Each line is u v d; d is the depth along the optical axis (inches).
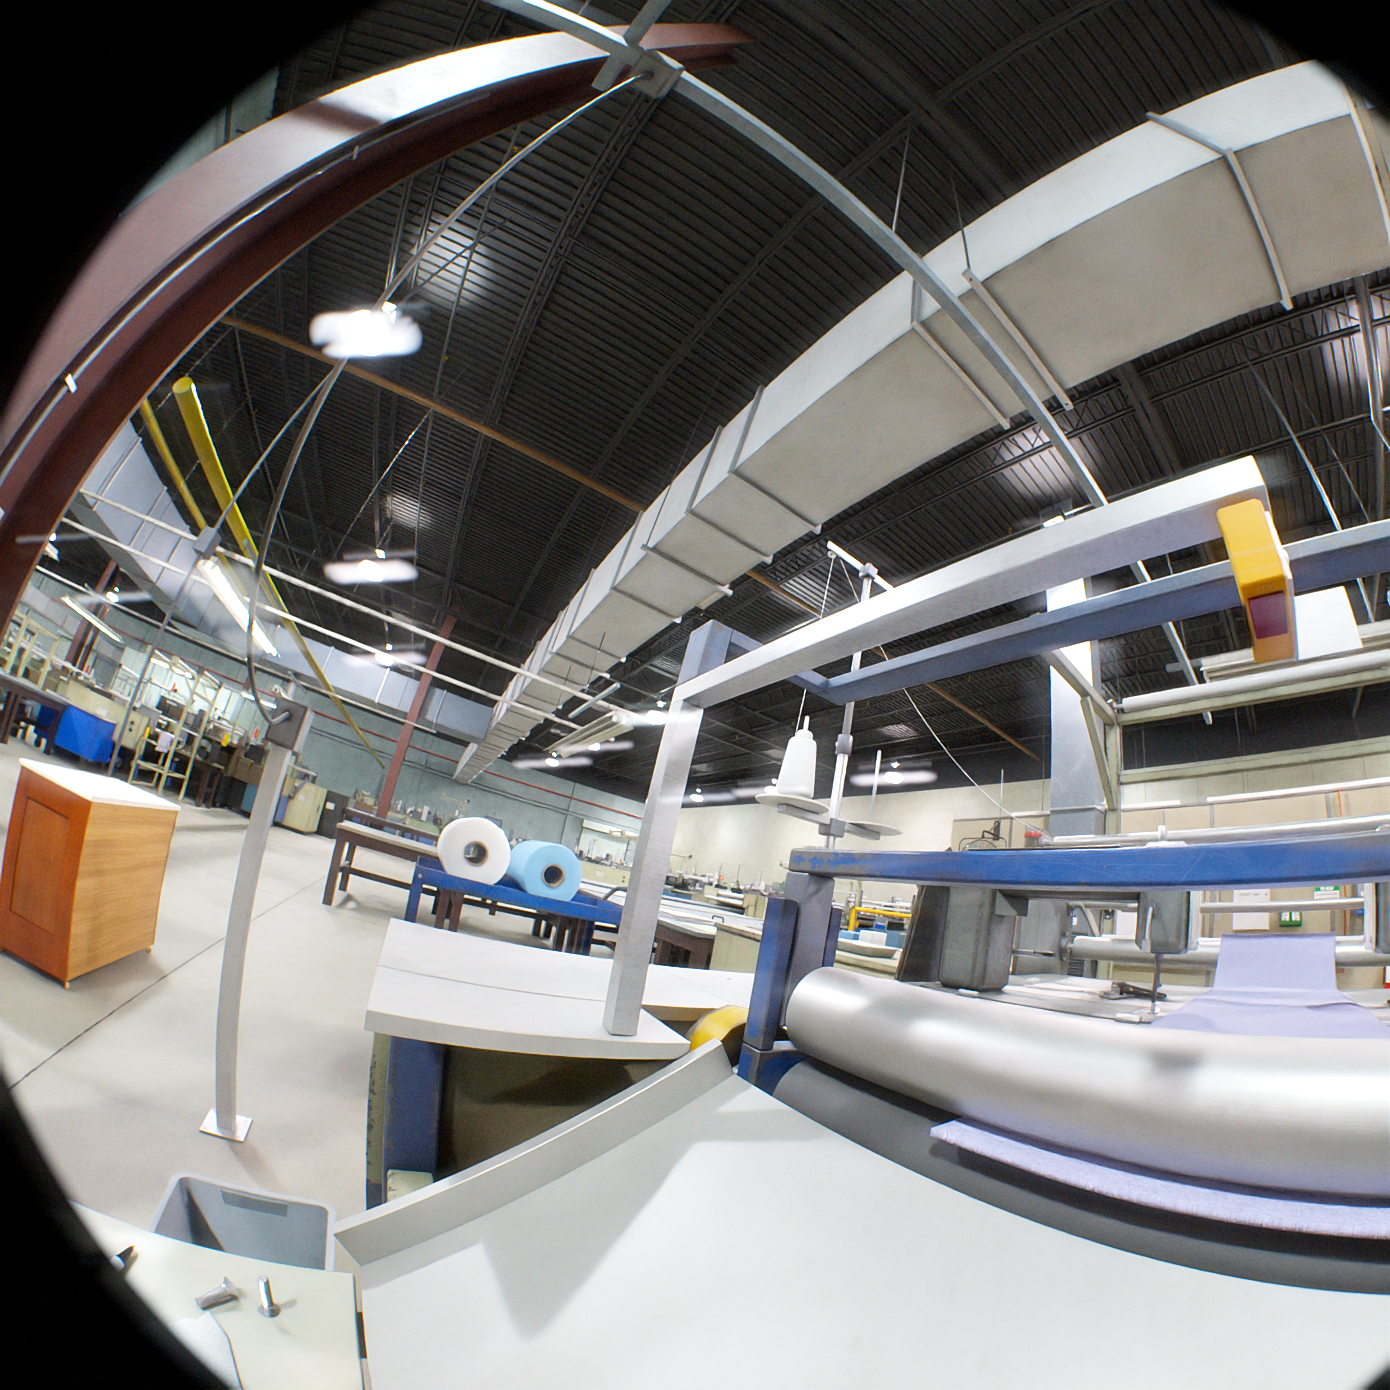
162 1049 27.55
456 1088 17.65
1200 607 9.72
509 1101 19.03
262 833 34.81
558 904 67.77
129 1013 27.84
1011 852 10.98
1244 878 7.03
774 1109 11.54
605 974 19.91
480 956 16.61
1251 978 36.17
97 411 11.08
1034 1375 3.49
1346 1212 3.16
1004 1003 28.49
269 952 73.42
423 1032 9.01
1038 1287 5.00
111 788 36.75
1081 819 202.46
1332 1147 3.78
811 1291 6.04
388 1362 3.54
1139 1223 5.48
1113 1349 3.42
